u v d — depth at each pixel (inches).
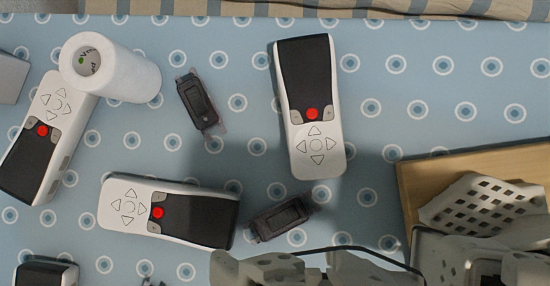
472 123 10.32
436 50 10.48
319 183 10.70
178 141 11.19
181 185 10.59
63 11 30.79
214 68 11.14
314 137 10.00
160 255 11.13
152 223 10.33
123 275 11.23
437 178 9.67
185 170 11.13
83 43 8.45
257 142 10.93
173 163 11.18
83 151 11.50
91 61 9.22
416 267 8.02
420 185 9.71
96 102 11.33
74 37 8.48
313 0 24.78
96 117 11.49
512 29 10.32
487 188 8.89
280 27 10.97
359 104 10.66
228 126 11.04
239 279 5.06
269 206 10.83
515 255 5.18
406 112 10.51
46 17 11.78
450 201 8.97
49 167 10.73
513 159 9.49
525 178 9.45
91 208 11.41
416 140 10.46
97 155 11.44
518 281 4.87
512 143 10.19
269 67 10.97
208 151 11.08
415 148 10.45
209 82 11.15
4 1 24.60
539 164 9.43
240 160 10.97
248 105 11.00
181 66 11.25
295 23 10.95
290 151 10.01
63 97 10.80
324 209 10.66
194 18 11.30
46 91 10.83
